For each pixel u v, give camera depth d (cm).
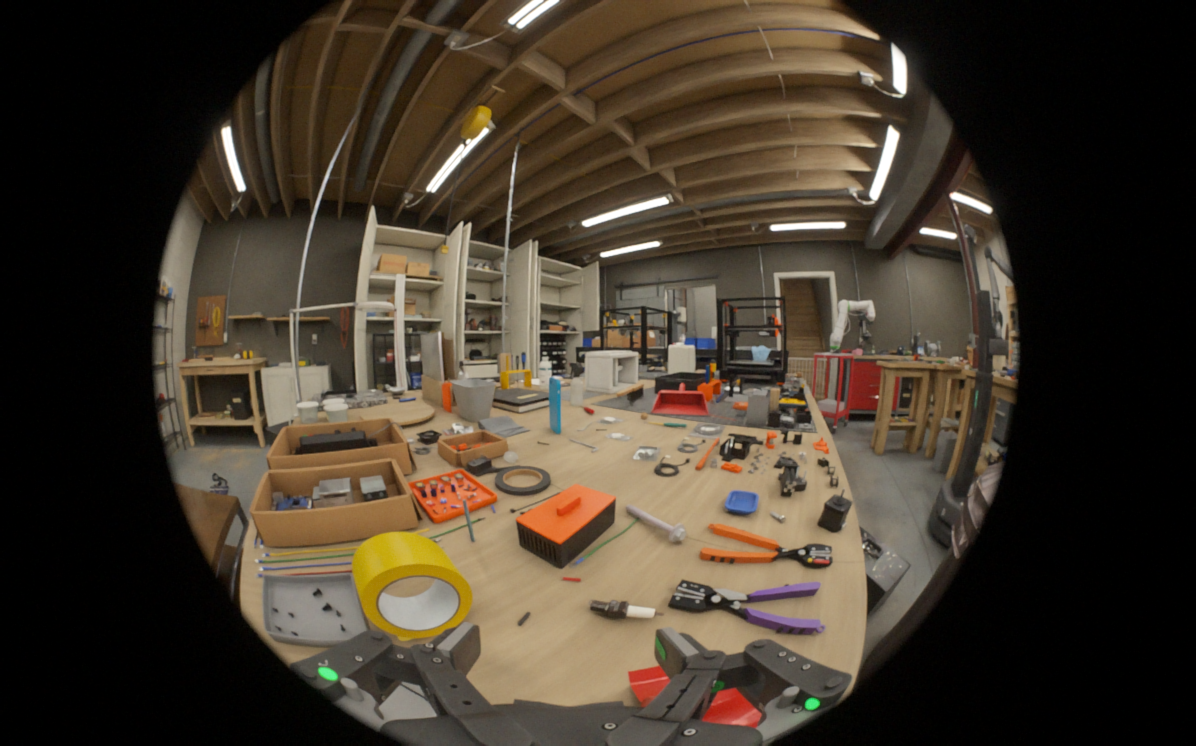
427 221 320.8
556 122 176.5
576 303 495.8
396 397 111.8
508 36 78.1
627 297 539.5
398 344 249.9
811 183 174.4
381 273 239.9
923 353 164.3
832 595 11.1
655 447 62.5
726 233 352.6
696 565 24.7
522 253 350.1
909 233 132.7
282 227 153.3
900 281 200.6
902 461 104.8
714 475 48.9
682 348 168.4
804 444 55.4
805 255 318.5
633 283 536.0
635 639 14.8
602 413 104.4
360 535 22.2
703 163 216.7
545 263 444.3
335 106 76.4
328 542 17.9
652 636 14.9
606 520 34.1
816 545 20.0
